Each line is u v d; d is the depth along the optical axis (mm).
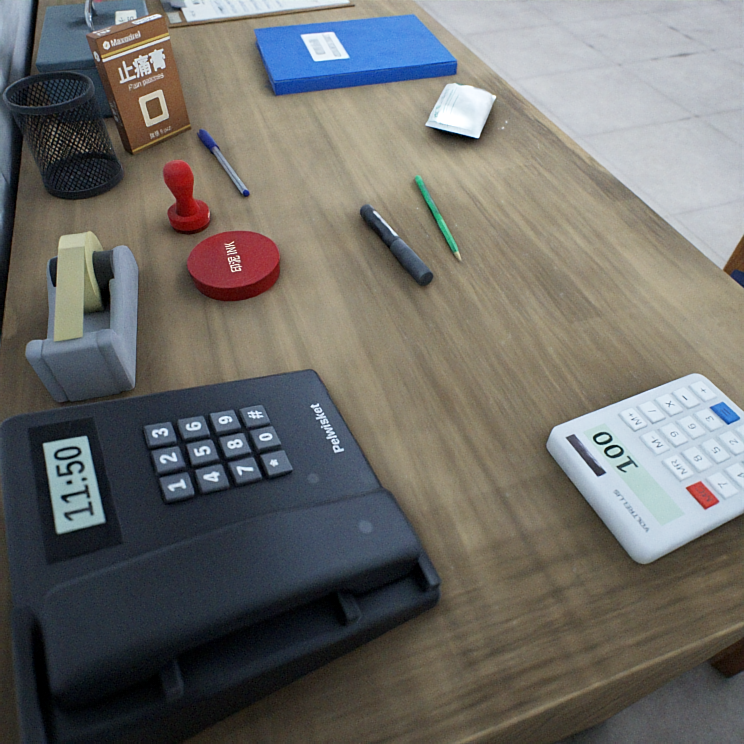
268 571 263
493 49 2829
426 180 638
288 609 268
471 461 401
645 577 348
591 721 834
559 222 588
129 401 362
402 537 304
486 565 352
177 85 666
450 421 423
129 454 334
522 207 605
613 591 342
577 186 632
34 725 222
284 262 542
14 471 309
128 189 620
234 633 277
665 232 578
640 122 2343
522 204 608
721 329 488
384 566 292
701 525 352
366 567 285
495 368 456
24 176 636
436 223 585
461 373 453
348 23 897
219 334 479
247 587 256
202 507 322
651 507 358
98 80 692
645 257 551
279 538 277
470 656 318
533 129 716
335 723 297
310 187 626
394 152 677
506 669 314
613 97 2492
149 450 340
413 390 442
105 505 307
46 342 397
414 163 661
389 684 309
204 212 566
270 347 470
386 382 447
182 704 252
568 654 319
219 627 247
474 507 378
